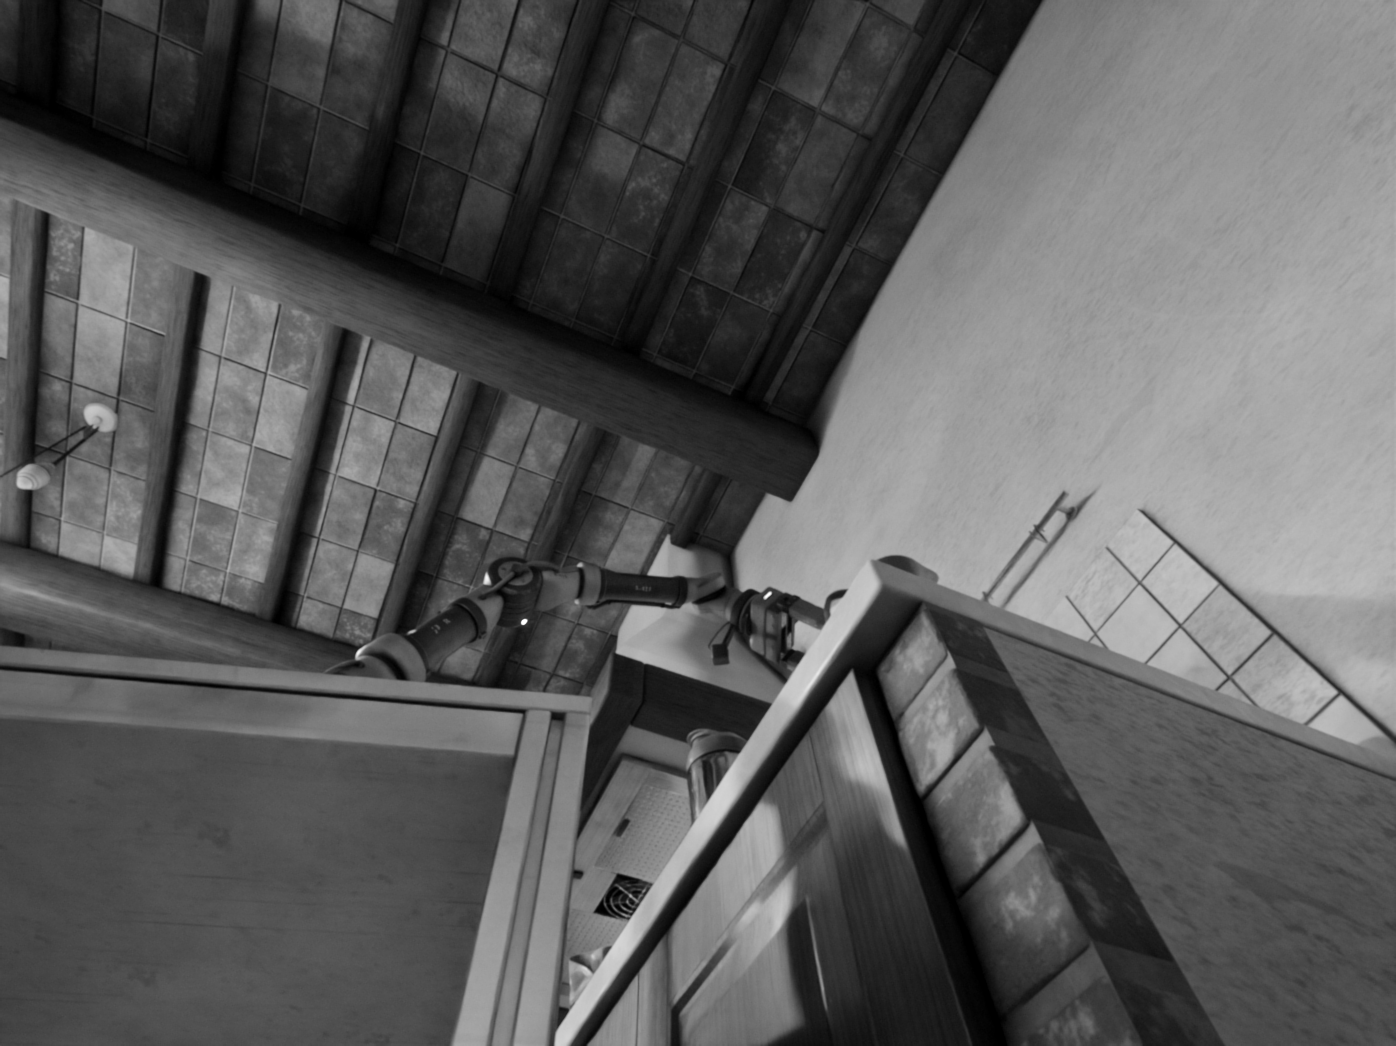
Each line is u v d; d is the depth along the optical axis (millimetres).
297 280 2233
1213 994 348
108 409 2703
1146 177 1462
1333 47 1155
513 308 2456
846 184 2423
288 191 2385
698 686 1734
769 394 2753
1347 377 949
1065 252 1627
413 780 457
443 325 2310
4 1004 618
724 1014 584
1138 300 1358
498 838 400
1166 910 384
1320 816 549
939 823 458
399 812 525
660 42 2223
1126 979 332
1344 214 1035
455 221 2449
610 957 816
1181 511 1109
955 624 555
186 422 2745
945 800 460
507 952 352
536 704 486
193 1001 623
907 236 2506
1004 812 413
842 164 2396
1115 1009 319
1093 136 1688
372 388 2700
